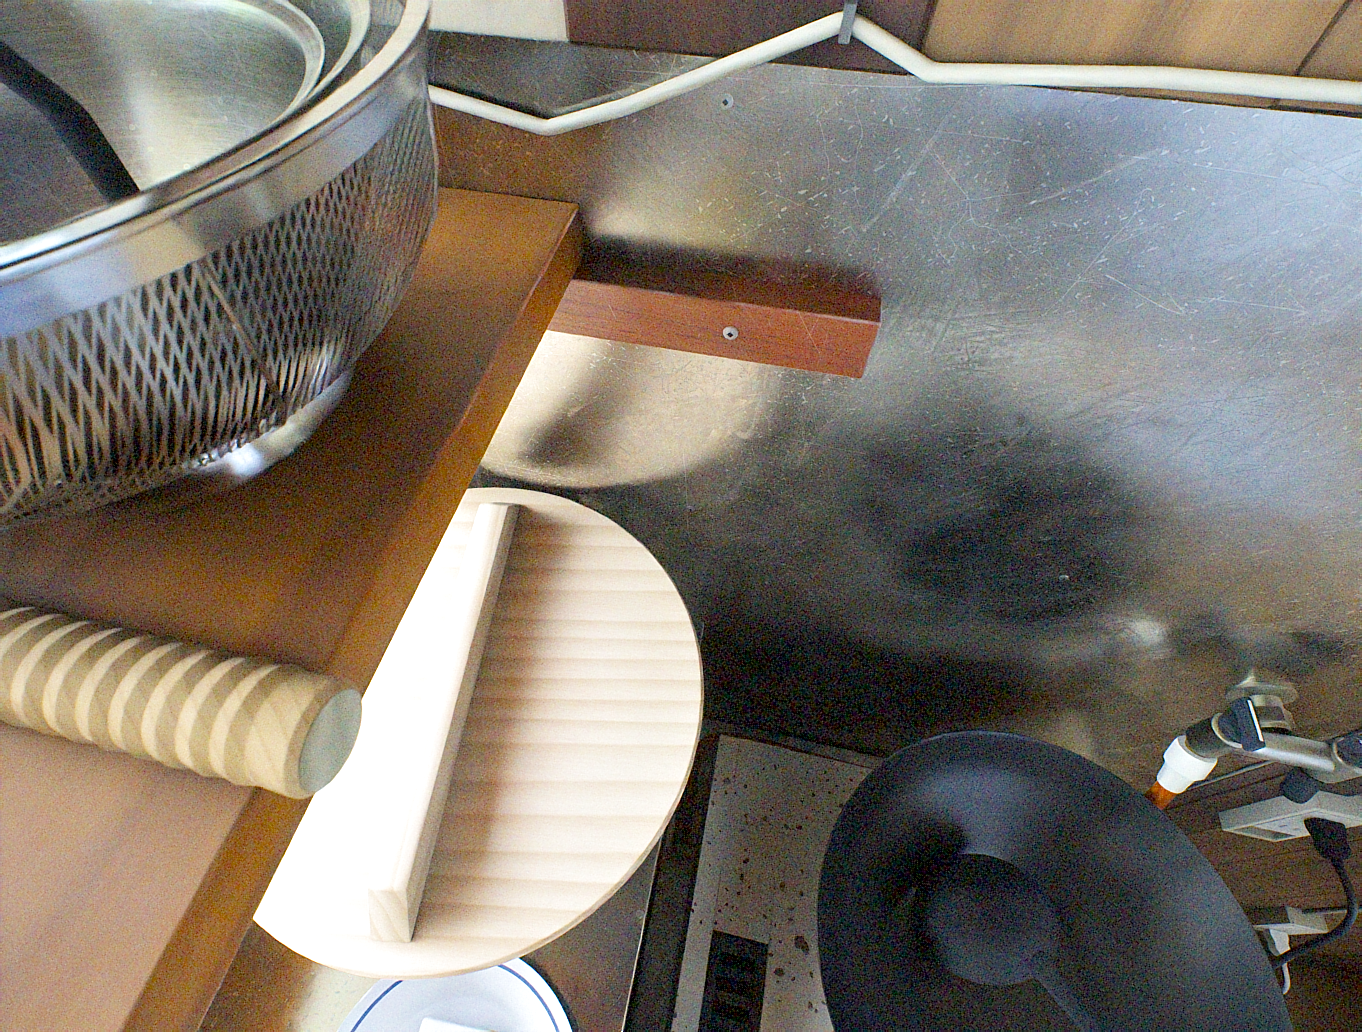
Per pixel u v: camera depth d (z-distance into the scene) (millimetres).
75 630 161
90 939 146
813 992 582
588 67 275
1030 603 519
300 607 194
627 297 339
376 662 211
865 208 296
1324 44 219
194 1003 155
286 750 145
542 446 496
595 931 520
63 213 245
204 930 154
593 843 386
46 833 158
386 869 352
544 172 317
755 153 288
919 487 439
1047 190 273
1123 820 574
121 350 124
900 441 408
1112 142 254
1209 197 262
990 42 237
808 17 242
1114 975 549
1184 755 544
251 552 205
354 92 136
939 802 611
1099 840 585
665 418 440
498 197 329
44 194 242
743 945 601
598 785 405
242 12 214
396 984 482
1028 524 444
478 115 294
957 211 288
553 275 307
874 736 835
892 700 732
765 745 707
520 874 377
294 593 197
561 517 524
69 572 201
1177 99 240
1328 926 1077
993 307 321
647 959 750
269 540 208
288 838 181
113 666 154
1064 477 402
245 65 228
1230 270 283
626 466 493
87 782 165
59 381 139
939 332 340
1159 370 329
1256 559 422
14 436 124
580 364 417
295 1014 489
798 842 652
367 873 377
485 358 258
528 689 441
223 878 157
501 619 471
